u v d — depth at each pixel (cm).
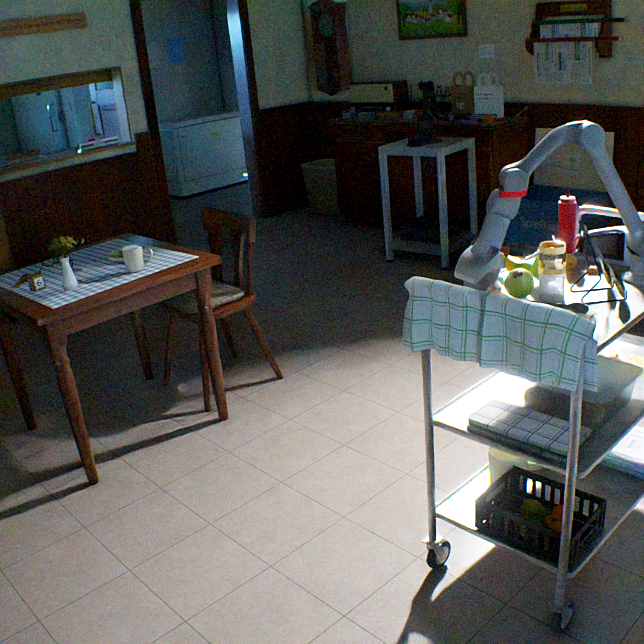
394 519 235.4
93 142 533.2
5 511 255.9
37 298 256.5
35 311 242.9
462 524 195.7
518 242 494.1
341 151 589.3
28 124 853.7
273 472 268.8
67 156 507.8
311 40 642.2
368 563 216.0
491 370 330.6
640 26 425.1
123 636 193.7
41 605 207.1
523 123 503.3
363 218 604.4
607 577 197.5
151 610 203.3
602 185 474.6
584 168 481.6
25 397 309.0
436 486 250.5
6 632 196.3
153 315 442.7
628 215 180.0
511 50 499.7
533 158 175.3
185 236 623.3
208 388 317.5
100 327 431.6
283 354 369.9
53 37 485.9
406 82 564.7
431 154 446.8
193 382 348.3
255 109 623.2
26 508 257.1
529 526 179.3
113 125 615.6
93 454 291.3
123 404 332.3
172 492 261.4
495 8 496.8
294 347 377.0
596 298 178.9
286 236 589.6
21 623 199.8
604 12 432.8
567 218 210.5
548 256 175.1
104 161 535.0
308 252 539.8
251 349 379.6
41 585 215.9
